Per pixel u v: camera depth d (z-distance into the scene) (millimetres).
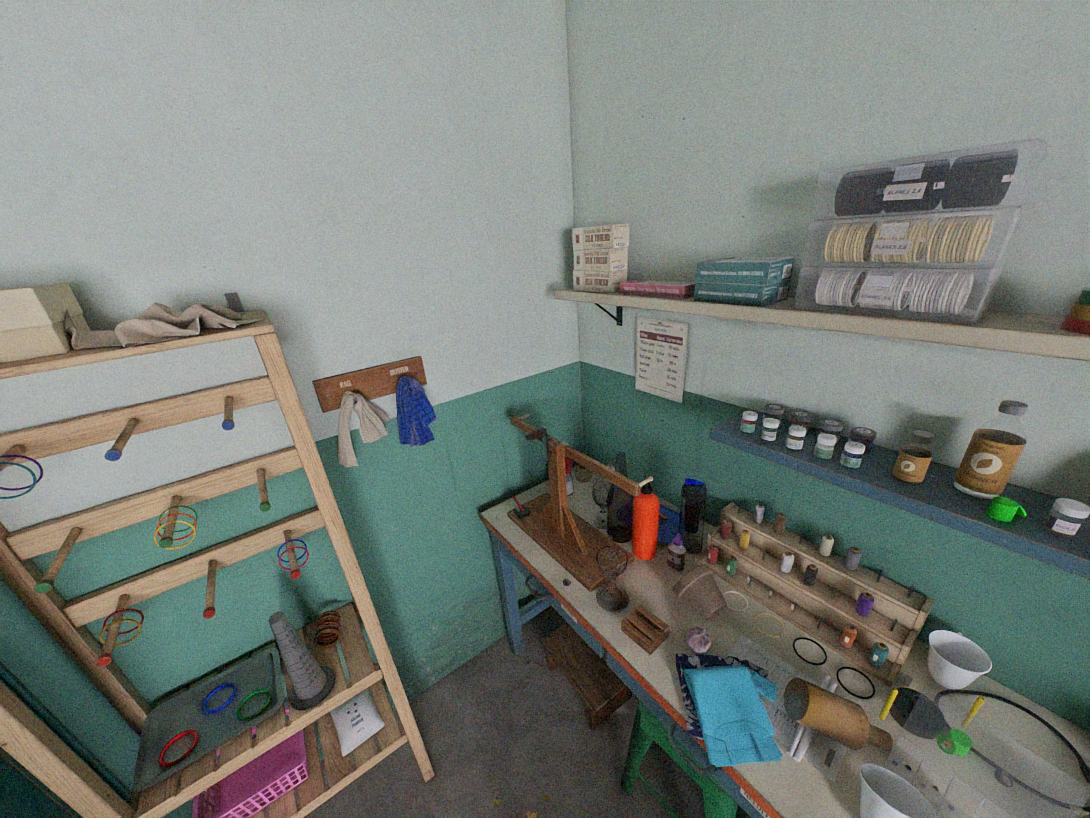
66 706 941
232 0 770
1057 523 589
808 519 1040
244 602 1114
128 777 1067
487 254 1239
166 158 781
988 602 790
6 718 657
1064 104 554
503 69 1106
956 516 645
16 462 759
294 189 913
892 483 741
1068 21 531
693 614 1014
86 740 985
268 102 844
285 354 999
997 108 601
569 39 1180
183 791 870
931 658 813
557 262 1402
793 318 752
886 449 847
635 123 1093
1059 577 699
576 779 1328
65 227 731
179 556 990
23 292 572
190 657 1073
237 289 906
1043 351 520
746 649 920
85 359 592
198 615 1055
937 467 775
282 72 843
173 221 813
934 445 786
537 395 1528
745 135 887
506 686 1625
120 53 709
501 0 1051
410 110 1003
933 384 759
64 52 674
